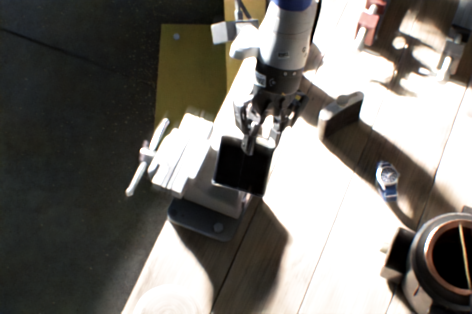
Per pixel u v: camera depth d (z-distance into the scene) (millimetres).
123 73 2766
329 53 1763
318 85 1732
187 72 2749
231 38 1453
